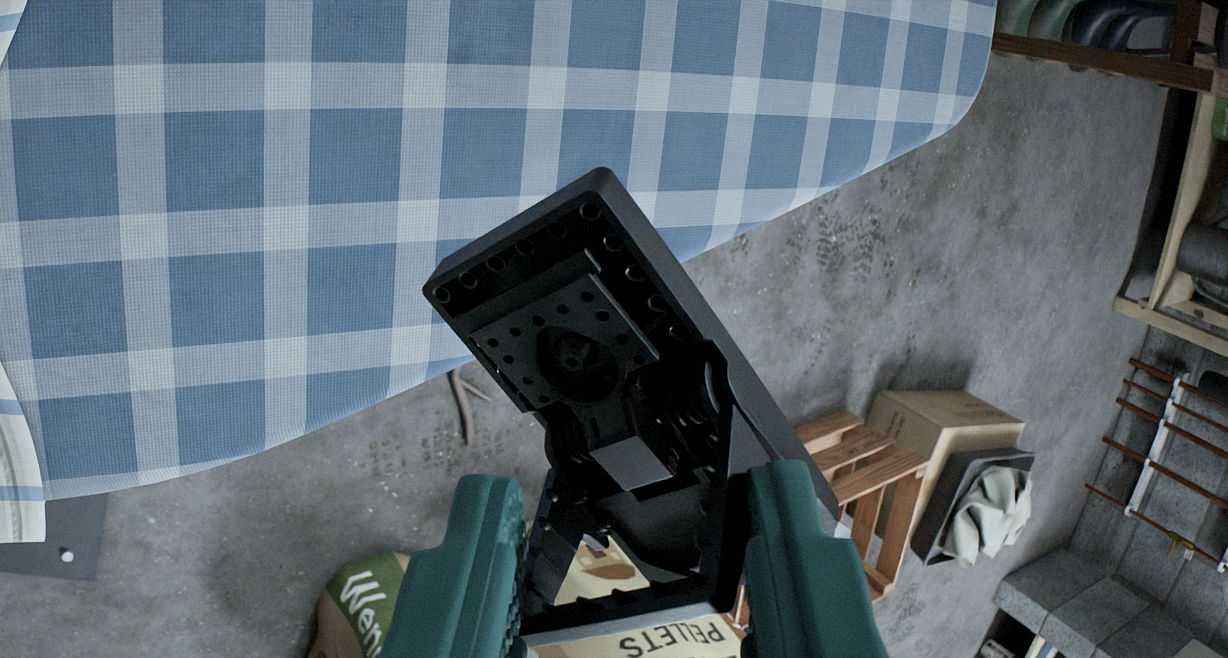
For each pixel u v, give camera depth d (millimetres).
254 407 294
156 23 243
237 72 255
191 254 270
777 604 109
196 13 245
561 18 283
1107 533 2394
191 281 272
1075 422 2236
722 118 318
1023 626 2653
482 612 122
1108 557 2382
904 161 1561
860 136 346
